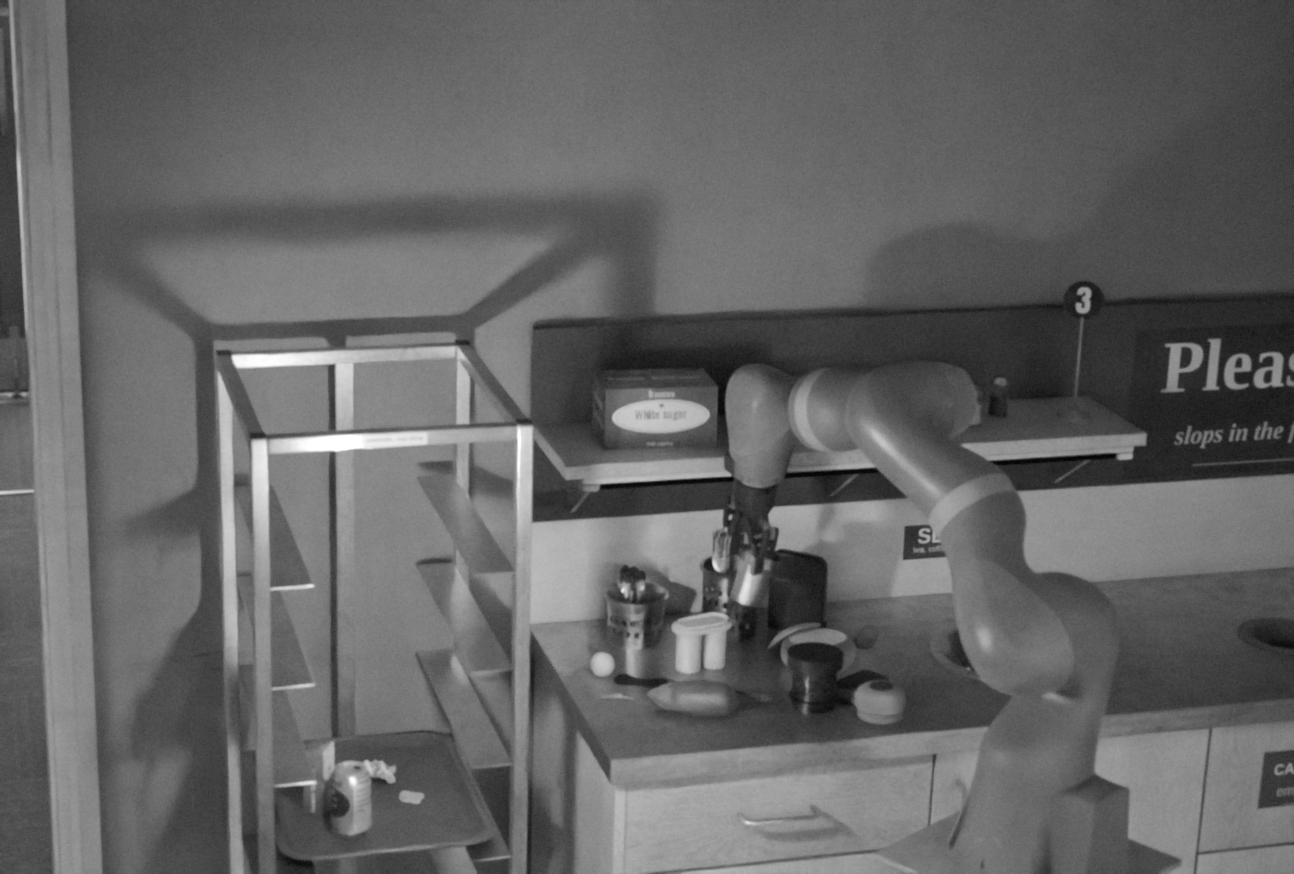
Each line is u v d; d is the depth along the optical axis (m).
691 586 4.476
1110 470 4.647
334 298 4.172
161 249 4.065
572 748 4.181
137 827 4.368
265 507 3.616
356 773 3.923
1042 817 3.467
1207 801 4.231
